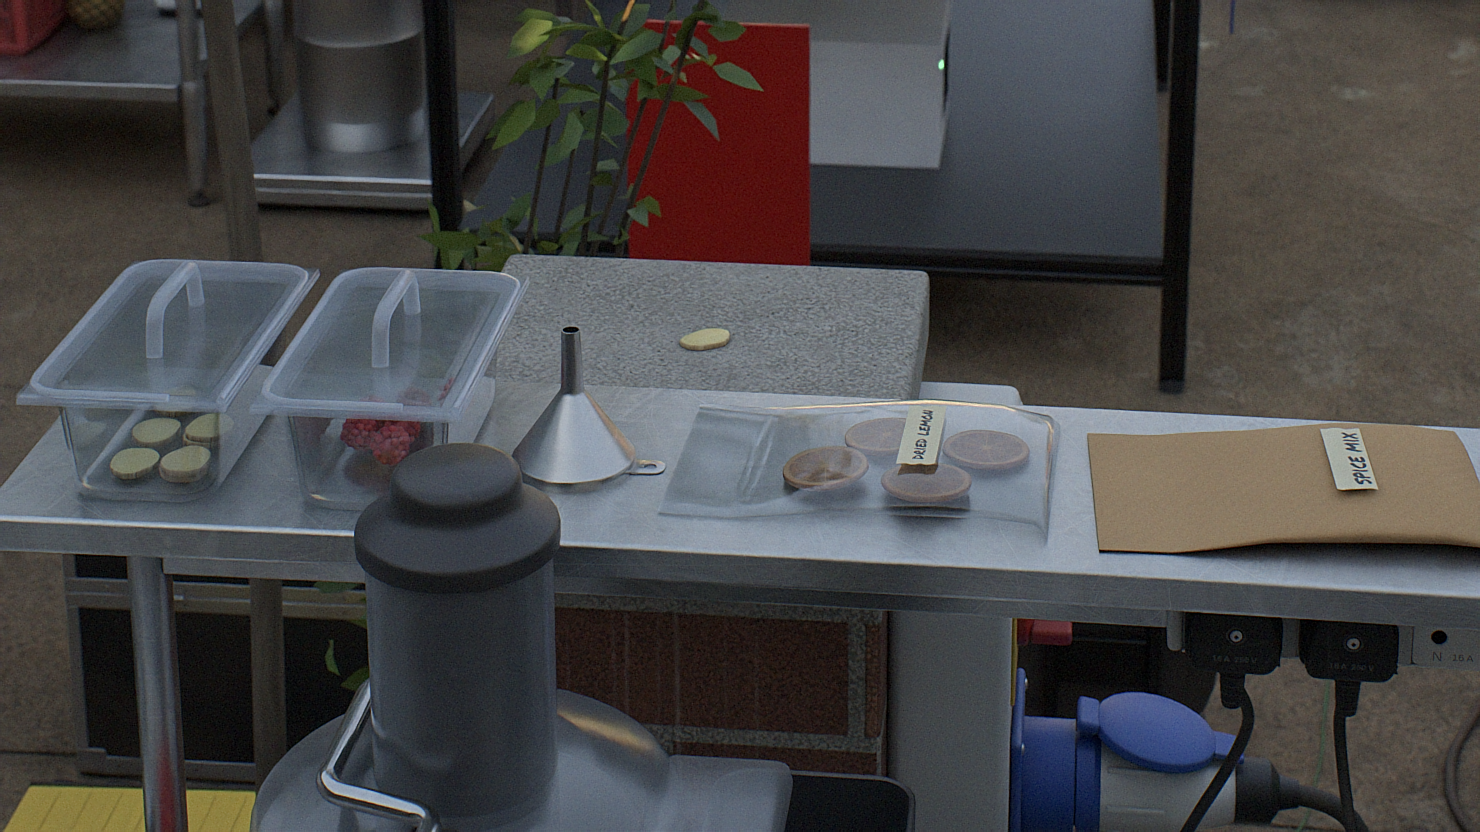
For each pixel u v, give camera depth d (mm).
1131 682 3336
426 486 1257
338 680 3354
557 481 1460
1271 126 5612
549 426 1472
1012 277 4407
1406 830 3316
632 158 3332
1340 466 1438
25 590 3867
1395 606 1368
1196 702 3349
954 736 1719
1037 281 4404
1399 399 4417
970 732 1717
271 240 5060
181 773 1663
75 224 5141
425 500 1250
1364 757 3460
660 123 2154
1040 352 4584
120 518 1440
